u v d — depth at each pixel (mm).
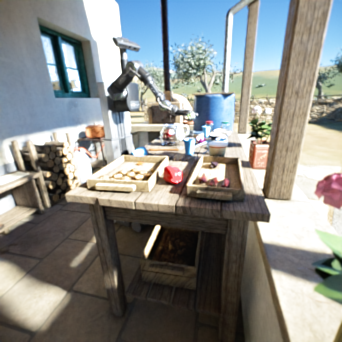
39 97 2351
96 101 3420
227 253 744
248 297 898
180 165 1054
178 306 917
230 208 626
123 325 1028
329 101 7944
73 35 2932
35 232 1793
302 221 810
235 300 817
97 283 1266
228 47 2002
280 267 596
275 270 586
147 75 1206
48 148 2112
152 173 880
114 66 3917
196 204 657
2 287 1262
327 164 3300
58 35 2765
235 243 719
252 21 2337
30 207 2064
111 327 1017
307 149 4259
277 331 488
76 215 2041
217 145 1041
